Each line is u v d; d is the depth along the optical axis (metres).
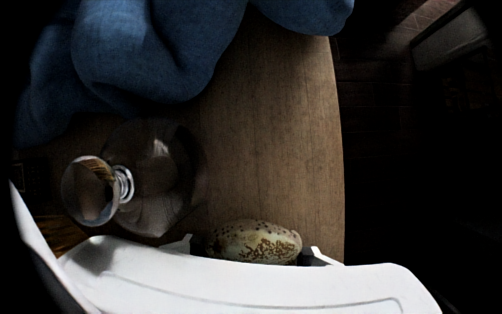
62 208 0.185
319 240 0.176
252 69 0.173
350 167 1.107
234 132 0.175
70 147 0.182
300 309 0.085
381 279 0.105
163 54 0.129
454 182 1.084
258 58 0.173
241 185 0.176
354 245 1.118
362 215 1.112
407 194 1.099
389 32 1.072
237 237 0.143
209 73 0.155
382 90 1.088
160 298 0.078
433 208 1.095
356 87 1.093
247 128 0.175
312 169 0.174
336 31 0.145
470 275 1.093
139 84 0.118
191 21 0.121
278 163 0.175
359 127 1.099
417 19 1.058
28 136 0.160
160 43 0.125
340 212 0.174
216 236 0.149
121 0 0.094
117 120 0.178
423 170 1.092
